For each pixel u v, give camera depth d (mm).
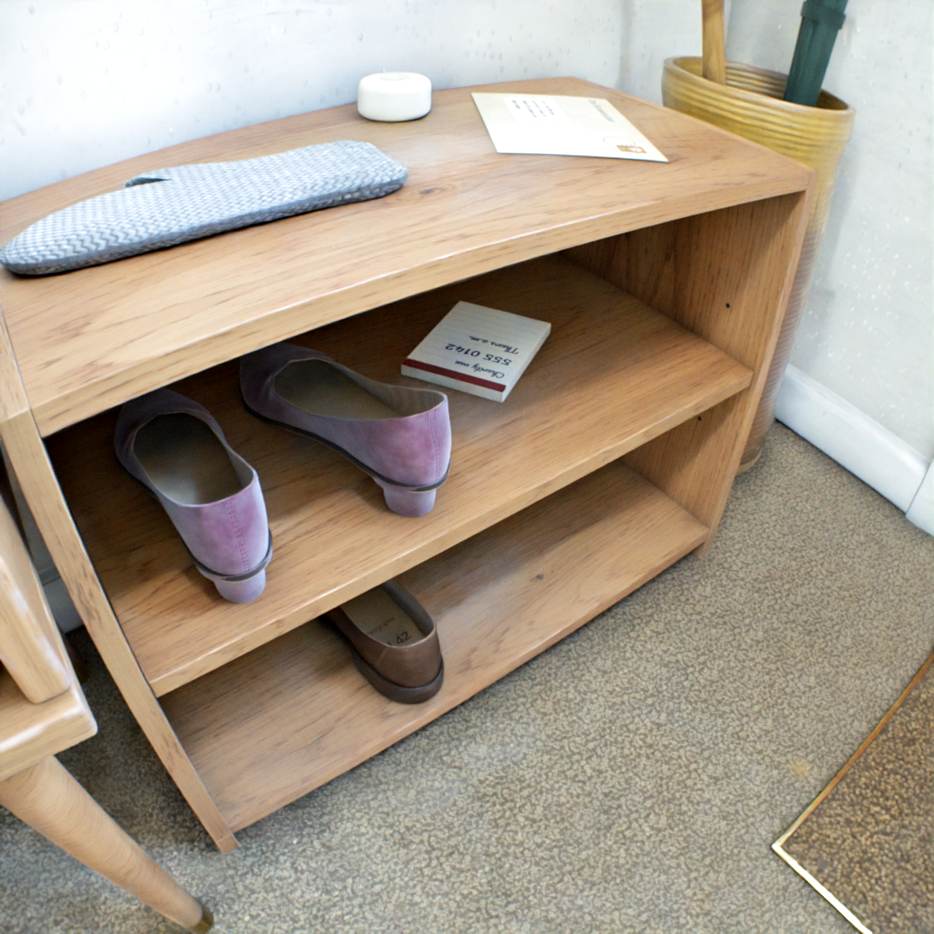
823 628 749
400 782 613
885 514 884
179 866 534
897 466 869
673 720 668
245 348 316
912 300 777
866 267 813
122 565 459
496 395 598
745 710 675
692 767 631
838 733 652
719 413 715
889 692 685
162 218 351
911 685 685
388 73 537
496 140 498
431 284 362
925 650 724
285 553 476
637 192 440
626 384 630
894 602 776
